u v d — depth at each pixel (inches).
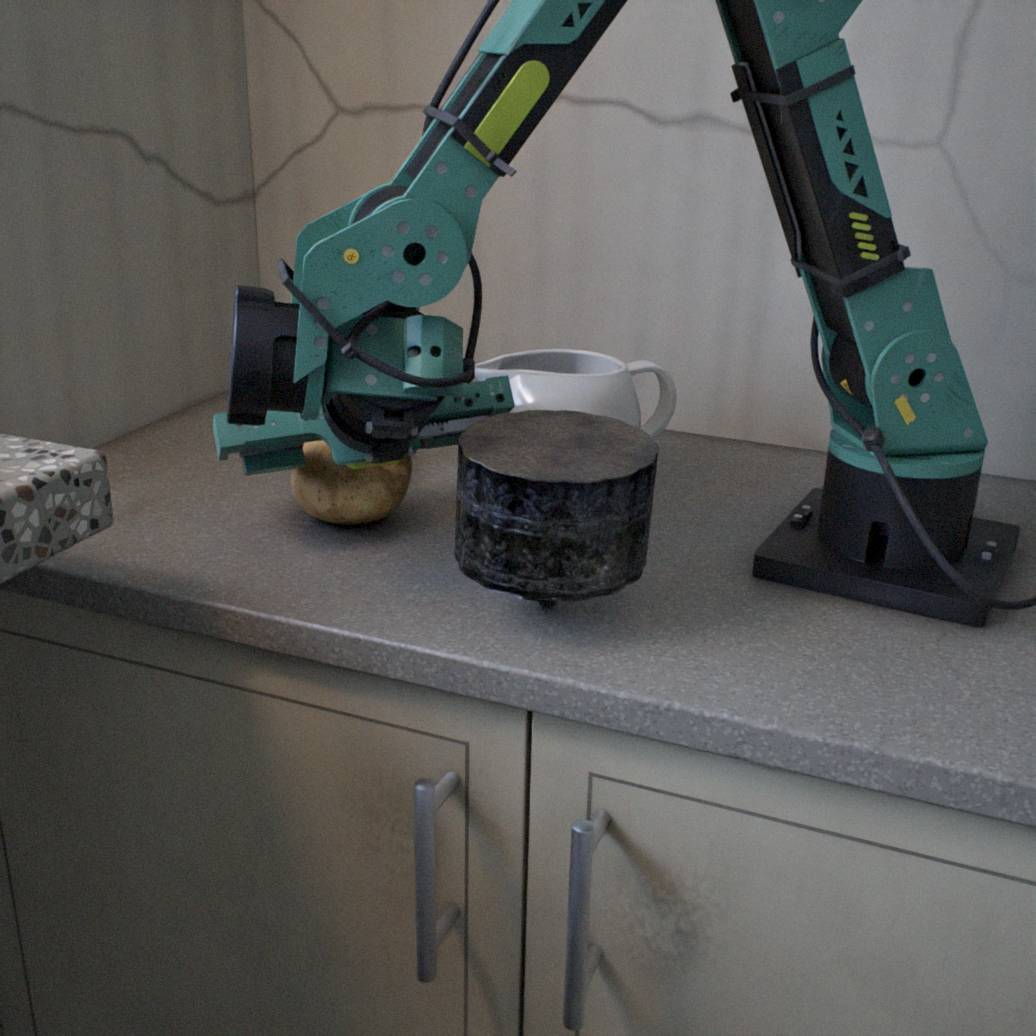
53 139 34.62
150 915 33.58
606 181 39.05
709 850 25.74
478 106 23.31
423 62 39.98
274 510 33.46
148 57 37.76
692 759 25.10
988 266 35.64
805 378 38.84
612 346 40.94
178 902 32.93
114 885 33.71
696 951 26.82
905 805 23.62
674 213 38.58
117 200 37.48
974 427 28.60
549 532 24.90
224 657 29.11
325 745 28.87
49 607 30.80
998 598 29.22
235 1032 33.96
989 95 34.09
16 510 23.73
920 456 28.79
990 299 35.94
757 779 24.68
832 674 25.55
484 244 41.41
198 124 40.54
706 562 30.82
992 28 33.50
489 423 27.16
